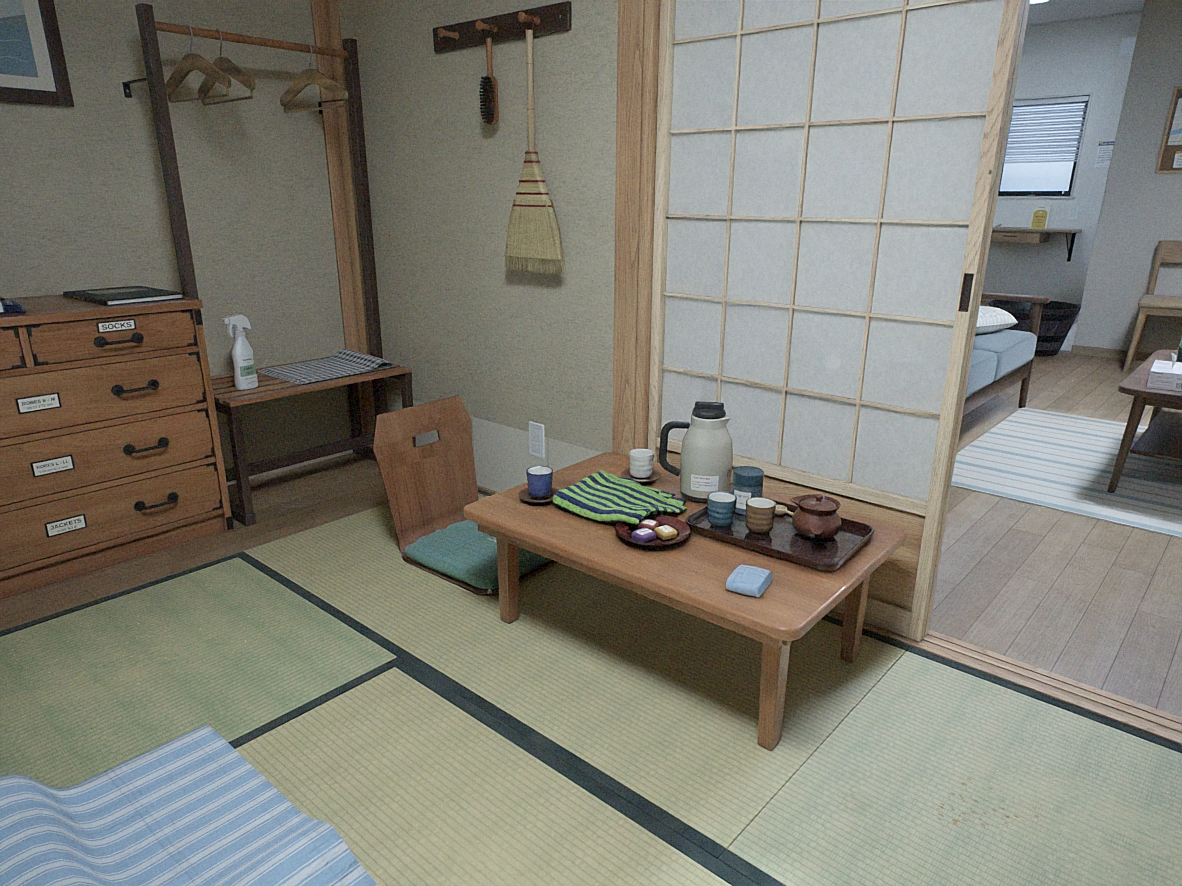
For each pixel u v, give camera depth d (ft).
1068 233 24.406
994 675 6.052
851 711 5.633
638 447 7.879
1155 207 16.544
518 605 6.755
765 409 7.008
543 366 8.542
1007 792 4.892
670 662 6.197
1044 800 4.833
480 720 5.511
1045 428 12.313
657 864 4.350
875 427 6.373
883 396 6.271
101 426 7.371
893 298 6.042
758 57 6.314
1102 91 23.080
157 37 7.591
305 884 4.039
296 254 9.907
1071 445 11.495
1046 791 4.905
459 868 4.321
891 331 6.110
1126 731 5.454
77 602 7.079
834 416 6.587
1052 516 9.028
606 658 6.246
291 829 4.434
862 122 5.884
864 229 6.068
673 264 7.301
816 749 5.261
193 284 8.285
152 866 4.217
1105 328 17.598
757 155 6.508
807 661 6.222
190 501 8.138
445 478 8.427
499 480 9.500
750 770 5.052
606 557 5.517
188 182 8.805
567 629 6.655
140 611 6.931
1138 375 9.784
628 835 4.542
